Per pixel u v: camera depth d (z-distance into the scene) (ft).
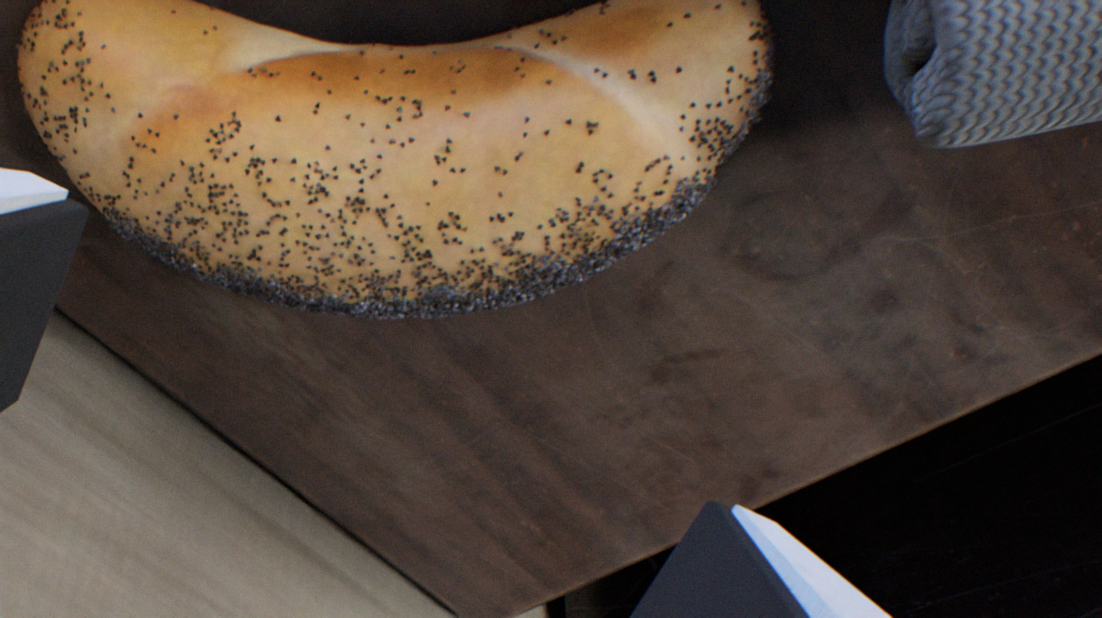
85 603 0.994
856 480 1.258
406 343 1.034
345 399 1.092
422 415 1.093
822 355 0.982
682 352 0.999
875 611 0.234
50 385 1.072
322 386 1.085
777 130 0.845
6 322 0.256
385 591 1.297
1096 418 1.097
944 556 1.137
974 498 1.146
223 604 1.110
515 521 1.180
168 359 1.087
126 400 1.134
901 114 0.824
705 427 1.056
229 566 1.138
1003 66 0.621
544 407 1.065
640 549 1.184
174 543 1.098
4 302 0.248
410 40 0.835
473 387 1.060
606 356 1.014
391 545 1.232
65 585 0.987
